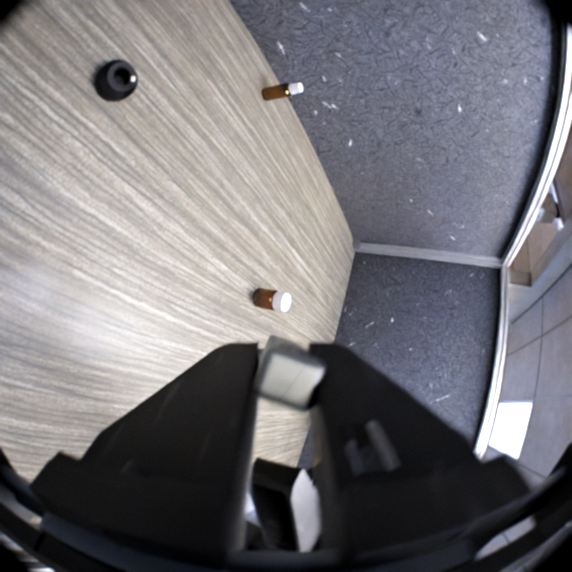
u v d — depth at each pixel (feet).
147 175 1.005
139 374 1.076
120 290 0.975
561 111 0.853
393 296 3.234
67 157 0.695
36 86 0.498
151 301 1.113
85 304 0.846
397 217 2.810
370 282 3.419
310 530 0.380
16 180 0.552
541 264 5.752
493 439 8.108
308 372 0.260
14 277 0.598
